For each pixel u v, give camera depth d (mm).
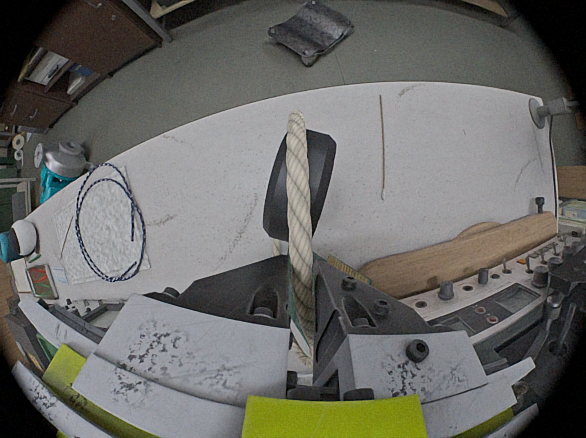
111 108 1084
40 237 351
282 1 912
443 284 211
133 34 757
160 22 836
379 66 945
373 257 290
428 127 258
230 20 954
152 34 871
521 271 182
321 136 133
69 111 1111
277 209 127
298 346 246
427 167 266
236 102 1034
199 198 297
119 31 675
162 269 318
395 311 65
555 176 232
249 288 69
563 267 102
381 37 910
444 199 270
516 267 197
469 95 241
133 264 313
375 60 941
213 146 285
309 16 839
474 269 247
